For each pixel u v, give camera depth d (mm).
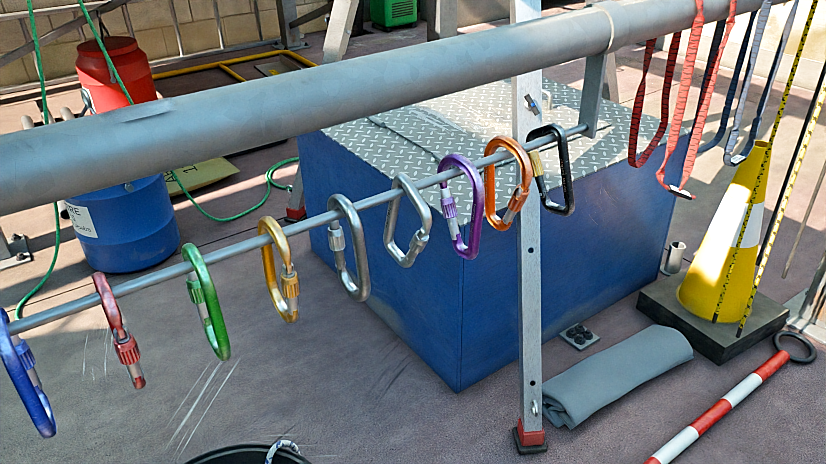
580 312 1717
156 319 1789
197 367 1622
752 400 1495
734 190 1515
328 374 1593
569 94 1888
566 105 1811
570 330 1679
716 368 1587
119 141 392
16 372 409
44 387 1572
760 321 1639
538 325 1311
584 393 1438
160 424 1465
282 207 2326
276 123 447
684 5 678
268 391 1547
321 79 465
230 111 428
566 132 682
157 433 1442
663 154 1607
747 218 1160
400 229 1486
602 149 1553
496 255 1375
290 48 4087
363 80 480
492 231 1329
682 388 1532
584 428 1433
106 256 1919
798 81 3320
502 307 1479
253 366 1622
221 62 3790
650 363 1539
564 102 1832
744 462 1348
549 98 1742
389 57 498
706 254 1613
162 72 3734
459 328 1414
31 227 2235
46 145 373
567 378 1493
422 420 1461
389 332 1725
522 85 1202
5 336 405
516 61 561
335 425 1453
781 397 1502
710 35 3639
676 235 2117
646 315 1766
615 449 1383
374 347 1675
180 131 410
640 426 1435
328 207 562
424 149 1561
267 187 2464
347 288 592
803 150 1035
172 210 2047
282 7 3958
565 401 1412
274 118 445
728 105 928
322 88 462
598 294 1732
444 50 521
